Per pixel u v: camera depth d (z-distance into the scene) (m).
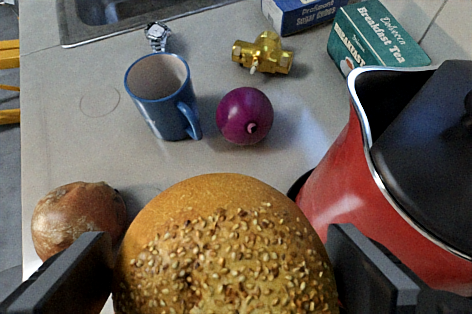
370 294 0.072
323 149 0.390
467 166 0.131
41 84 0.467
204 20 0.527
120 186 0.376
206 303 0.073
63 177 0.386
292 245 0.079
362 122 0.157
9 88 1.443
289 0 0.467
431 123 0.144
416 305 0.058
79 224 0.296
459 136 0.138
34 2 0.573
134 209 0.360
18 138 1.523
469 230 0.121
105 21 0.781
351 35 0.396
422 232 0.130
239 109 0.336
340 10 0.407
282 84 0.447
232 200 0.084
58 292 0.064
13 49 1.153
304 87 0.443
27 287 0.070
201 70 0.468
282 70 0.432
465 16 0.366
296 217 0.088
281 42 0.491
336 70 0.456
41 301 0.060
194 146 0.400
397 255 0.154
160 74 0.388
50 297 0.061
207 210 0.082
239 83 0.452
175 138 0.397
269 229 0.079
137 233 0.087
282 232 0.080
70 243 0.293
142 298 0.077
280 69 0.431
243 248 0.075
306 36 0.496
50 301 0.061
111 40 0.511
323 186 0.211
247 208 0.082
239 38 0.500
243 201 0.084
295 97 0.434
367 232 0.164
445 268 0.138
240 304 0.072
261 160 0.386
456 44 0.389
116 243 0.341
